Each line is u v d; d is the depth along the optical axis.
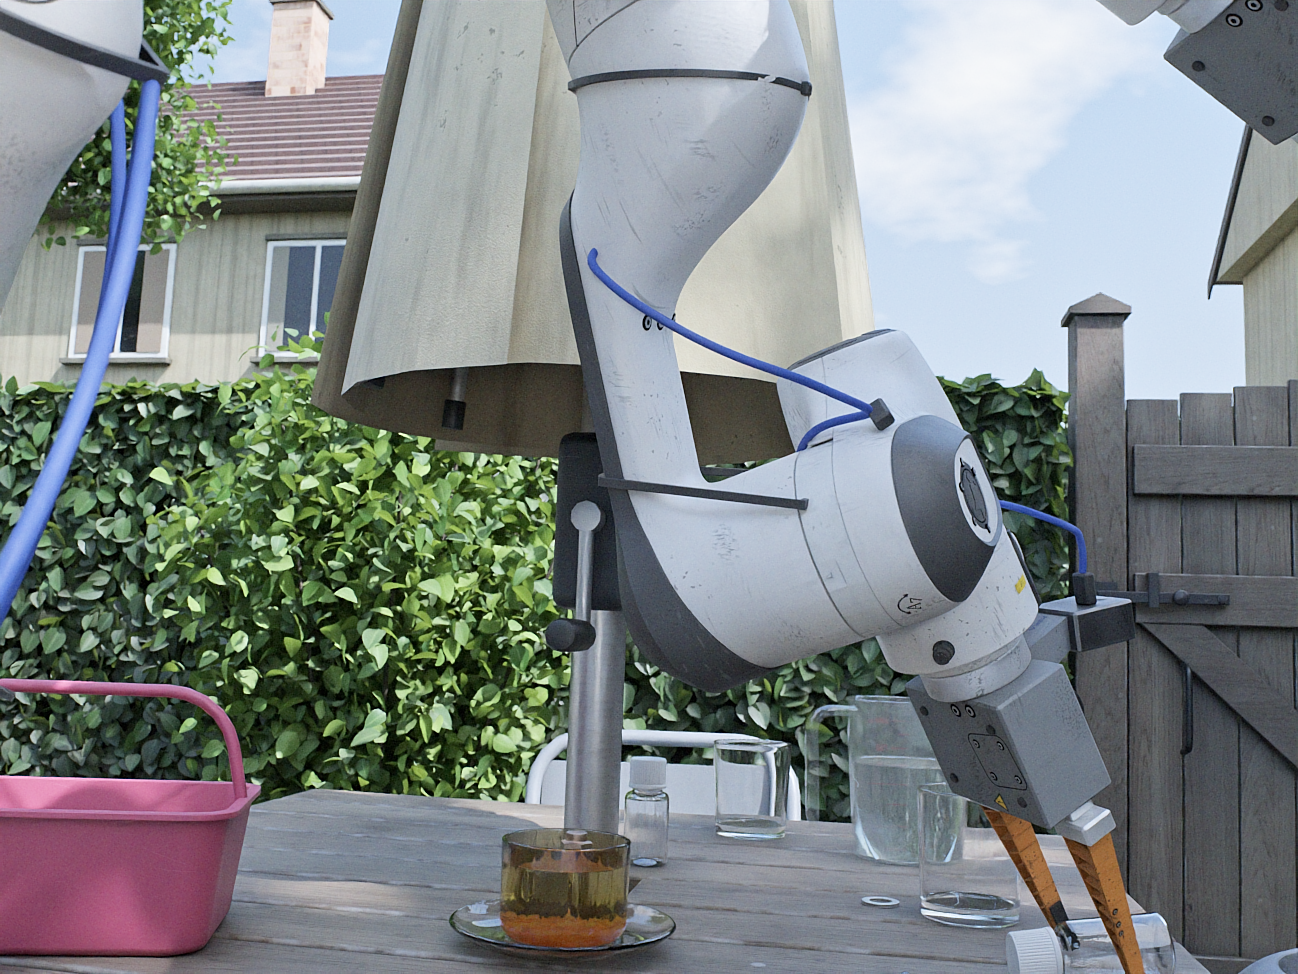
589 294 0.595
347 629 2.060
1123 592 2.431
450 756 2.124
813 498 0.554
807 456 0.576
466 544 2.096
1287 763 2.382
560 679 2.203
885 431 0.562
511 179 0.820
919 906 0.928
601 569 0.949
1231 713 2.412
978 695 0.658
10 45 0.268
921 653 0.648
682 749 2.463
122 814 0.693
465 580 2.101
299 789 2.118
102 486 2.682
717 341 0.807
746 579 0.564
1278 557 2.432
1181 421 2.497
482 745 2.114
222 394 1.971
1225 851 2.383
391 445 2.212
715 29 0.539
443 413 1.131
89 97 0.294
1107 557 2.462
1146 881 2.401
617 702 0.969
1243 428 2.473
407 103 0.948
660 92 0.546
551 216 0.826
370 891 0.908
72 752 2.626
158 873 0.701
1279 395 2.469
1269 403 2.470
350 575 2.109
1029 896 0.978
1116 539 2.464
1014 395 2.384
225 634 2.212
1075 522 2.486
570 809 0.958
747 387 1.169
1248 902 2.364
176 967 0.687
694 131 0.547
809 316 0.842
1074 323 2.534
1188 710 2.356
